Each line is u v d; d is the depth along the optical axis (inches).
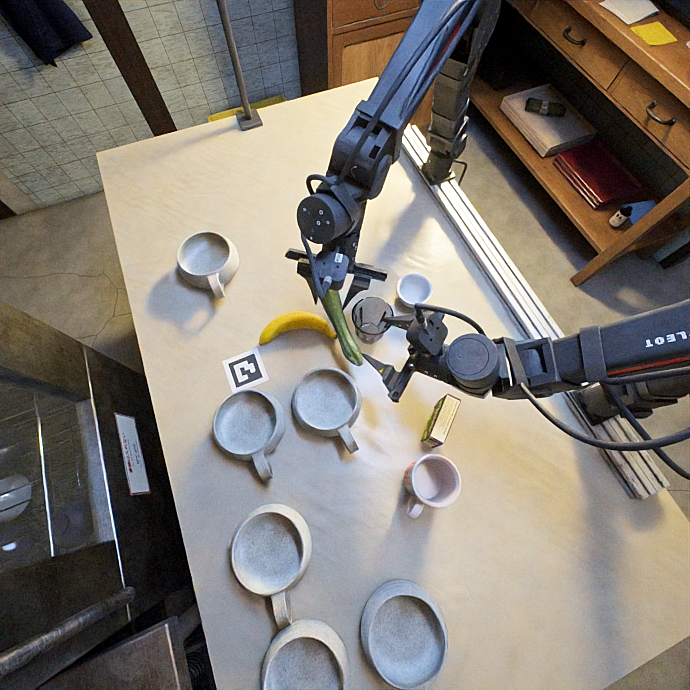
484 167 78.80
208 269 30.49
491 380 17.09
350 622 21.54
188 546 22.98
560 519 23.73
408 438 25.62
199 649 39.95
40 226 71.88
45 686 20.81
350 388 26.41
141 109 64.88
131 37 55.58
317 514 23.73
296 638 19.36
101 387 32.35
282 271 30.81
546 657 20.98
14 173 65.81
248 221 32.80
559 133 67.59
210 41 60.13
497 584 22.32
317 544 23.07
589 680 20.59
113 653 21.41
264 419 25.75
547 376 16.57
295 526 21.43
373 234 32.36
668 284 67.87
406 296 29.85
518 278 29.36
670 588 22.31
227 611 21.70
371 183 18.11
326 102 38.96
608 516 23.82
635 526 23.60
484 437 25.69
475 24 17.84
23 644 14.81
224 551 22.89
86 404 30.16
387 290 30.18
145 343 28.21
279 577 22.01
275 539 22.91
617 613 21.81
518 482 24.57
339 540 23.17
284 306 29.54
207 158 35.71
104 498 27.45
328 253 19.45
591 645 21.21
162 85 62.95
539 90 72.18
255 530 23.03
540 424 26.06
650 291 67.27
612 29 46.13
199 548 22.94
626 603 22.00
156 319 29.01
